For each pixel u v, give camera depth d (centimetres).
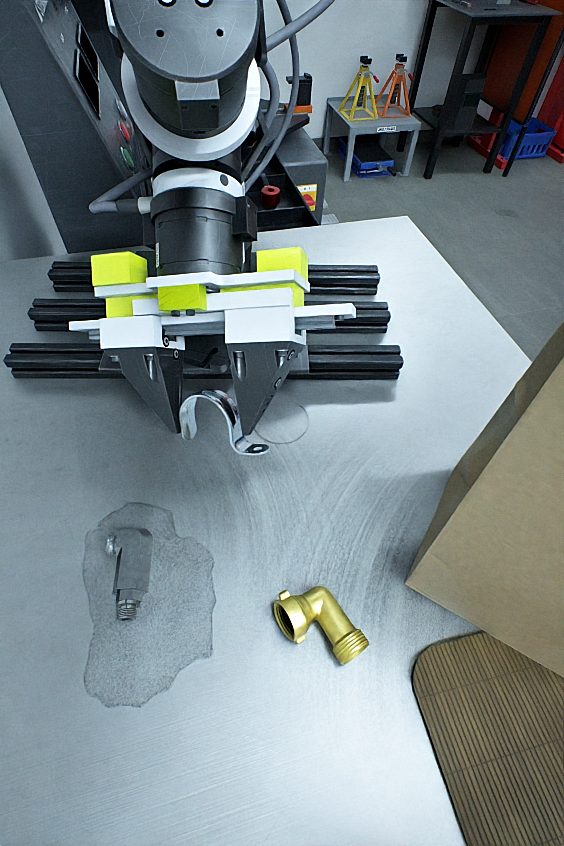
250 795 28.4
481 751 29.8
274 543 38.8
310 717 31.1
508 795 28.4
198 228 25.9
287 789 28.6
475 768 29.2
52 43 51.5
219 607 35.4
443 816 28.1
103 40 123.0
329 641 34.1
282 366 27.1
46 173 59.1
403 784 29.0
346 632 32.3
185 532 39.2
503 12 218.0
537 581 25.2
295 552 38.4
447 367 52.9
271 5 236.4
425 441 46.1
